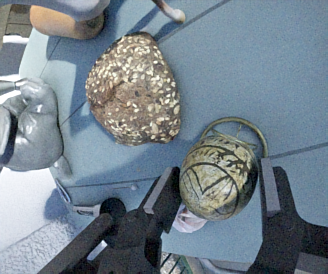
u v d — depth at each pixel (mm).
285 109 104
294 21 83
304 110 97
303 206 110
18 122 224
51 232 414
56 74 259
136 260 54
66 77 242
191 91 140
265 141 116
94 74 145
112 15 161
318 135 95
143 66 124
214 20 112
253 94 114
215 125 137
